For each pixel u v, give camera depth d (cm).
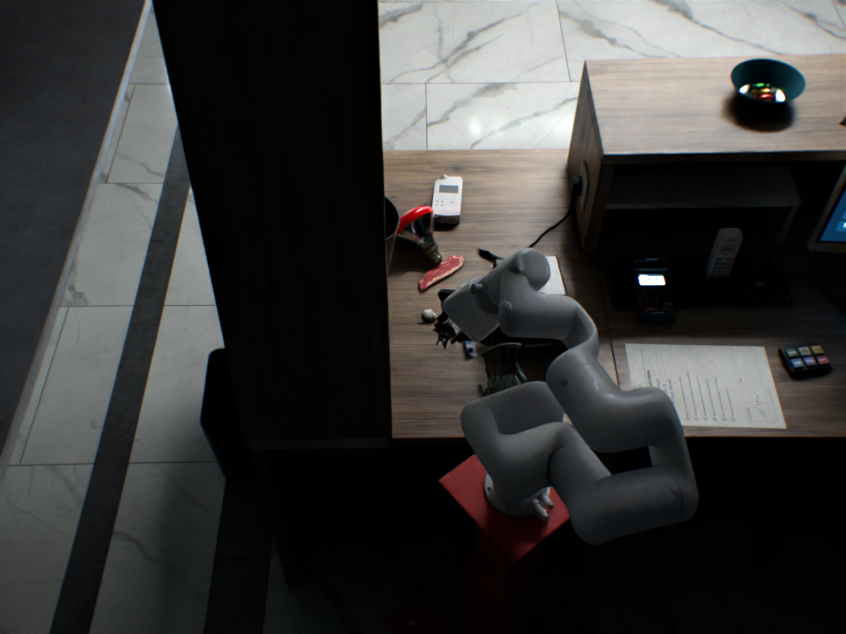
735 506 261.1
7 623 240.4
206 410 251.4
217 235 149.8
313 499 262.0
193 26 125.8
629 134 201.3
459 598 242.5
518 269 150.9
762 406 193.6
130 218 333.8
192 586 246.0
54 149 356.8
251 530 256.1
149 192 342.5
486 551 196.1
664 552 252.2
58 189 342.7
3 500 262.4
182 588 245.7
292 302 159.8
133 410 281.3
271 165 140.8
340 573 248.1
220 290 157.8
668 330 206.4
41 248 323.8
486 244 223.3
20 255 321.7
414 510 259.8
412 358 201.4
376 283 157.0
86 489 264.4
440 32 407.4
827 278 216.2
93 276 316.0
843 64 216.1
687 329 206.6
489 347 203.3
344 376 172.5
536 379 197.8
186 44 127.5
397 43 402.2
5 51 396.2
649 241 223.9
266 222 148.1
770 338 205.0
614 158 198.0
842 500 262.6
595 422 130.4
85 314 305.3
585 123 217.0
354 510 259.8
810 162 218.3
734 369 199.6
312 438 184.6
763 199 211.8
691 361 200.9
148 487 264.7
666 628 239.2
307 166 141.0
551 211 230.5
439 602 241.8
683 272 215.5
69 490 264.2
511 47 400.2
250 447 185.9
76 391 285.8
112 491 263.9
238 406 177.9
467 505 176.8
